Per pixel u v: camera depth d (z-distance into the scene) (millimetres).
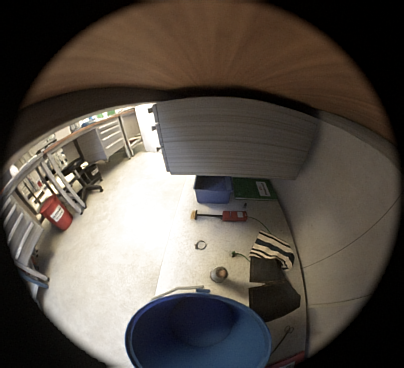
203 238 505
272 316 201
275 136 320
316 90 81
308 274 281
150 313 145
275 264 341
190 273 384
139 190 1038
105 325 178
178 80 176
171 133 358
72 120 63
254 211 603
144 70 86
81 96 60
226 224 555
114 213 821
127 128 1479
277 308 221
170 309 245
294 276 305
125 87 130
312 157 360
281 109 251
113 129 1153
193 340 164
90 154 1112
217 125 328
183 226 557
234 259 419
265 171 425
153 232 705
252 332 109
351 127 104
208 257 435
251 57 62
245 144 361
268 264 364
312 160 363
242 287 324
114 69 54
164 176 1192
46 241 427
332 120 168
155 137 1509
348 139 150
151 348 74
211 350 117
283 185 634
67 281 280
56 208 515
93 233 650
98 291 336
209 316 244
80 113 70
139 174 1262
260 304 254
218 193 593
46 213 399
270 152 365
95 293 317
